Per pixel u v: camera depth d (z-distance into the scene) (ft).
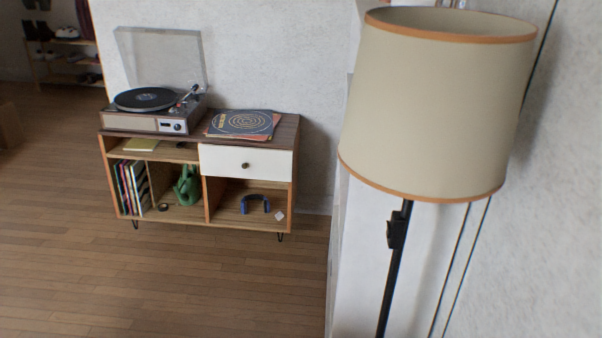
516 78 1.737
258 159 6.243
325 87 7.025
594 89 1.764
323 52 6.725
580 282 1.757
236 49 6.827
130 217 7.146
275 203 7.658
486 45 1.608
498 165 1.926
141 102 6.304
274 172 6.336
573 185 1.859
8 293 6.277
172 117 6.093
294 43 6.692
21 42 14.001
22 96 13.450
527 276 2.197
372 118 1.915
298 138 7.249
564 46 2.017
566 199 1.903
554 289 1.942
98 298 6.261
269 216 7.297
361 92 1.961
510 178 2.484
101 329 5.781
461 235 3.249
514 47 1.649
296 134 6.665
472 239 3.013
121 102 6.271
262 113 7.050
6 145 10.177
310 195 8.176
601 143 1.693
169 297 6.334
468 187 1.892
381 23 1.768
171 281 6.624
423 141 1.802
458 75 1.659
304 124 7.413
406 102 1.771
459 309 3.167
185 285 6.561
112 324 5.861
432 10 2.278
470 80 1.665
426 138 1.793
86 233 7.576
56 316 5.943
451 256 3.325
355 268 3.484
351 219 3.225
